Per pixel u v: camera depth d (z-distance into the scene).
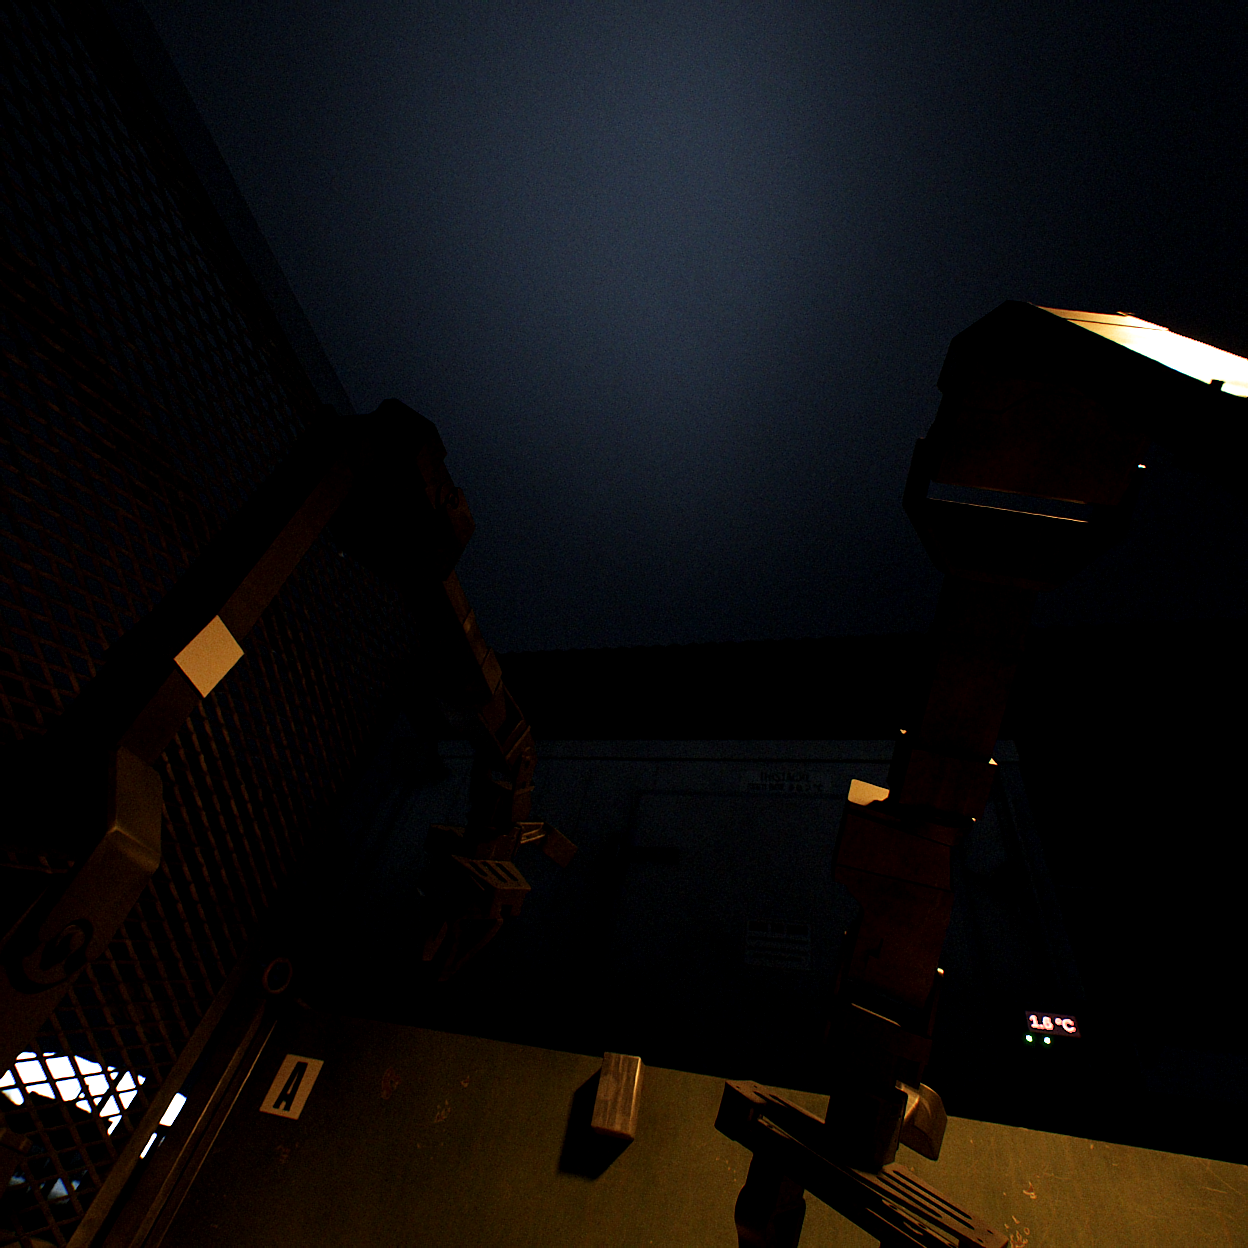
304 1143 0.793
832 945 1.932
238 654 0.317
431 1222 0.703
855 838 0.382
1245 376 0.201
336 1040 0.879
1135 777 2.590
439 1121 0.774
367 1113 0.801
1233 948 2.731
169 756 3.410
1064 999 1.704
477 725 0.605
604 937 2.221
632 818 2.444
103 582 0.813
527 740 0.651
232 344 1.014
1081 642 2.296
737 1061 1.773
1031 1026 1.677
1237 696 2.275
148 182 0.904
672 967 2.003
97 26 0.856
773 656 2.640
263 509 0.363
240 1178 0.783
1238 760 2.434
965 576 0.344
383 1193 0.734
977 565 0.338
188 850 5.068
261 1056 0.889
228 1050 0.891
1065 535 0.329
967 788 0.363
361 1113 0.802
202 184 0.983
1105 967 3.404
